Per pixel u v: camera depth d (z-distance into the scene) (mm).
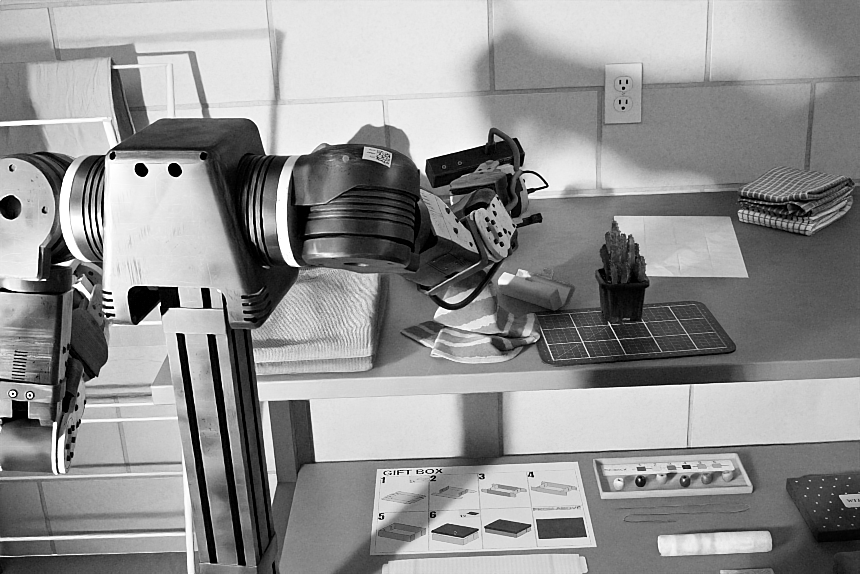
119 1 2044
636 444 2397
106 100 1996
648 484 2234
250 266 954
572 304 1695
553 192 2185
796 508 2138
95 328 1169
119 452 2405
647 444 2397
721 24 2056
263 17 2052
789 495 2180
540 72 2091
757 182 2012
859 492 2135
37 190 977
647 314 1641
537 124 2129
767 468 2275
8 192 983
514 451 2404
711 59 2081
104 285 980
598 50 2075
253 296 962
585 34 2064
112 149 935
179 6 2044
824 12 2047
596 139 2141
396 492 2254
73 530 2482
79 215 969
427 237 1024
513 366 1510
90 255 995
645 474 2269
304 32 2062
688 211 2070
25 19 2052
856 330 1566
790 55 2078
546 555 2035
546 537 2089
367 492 2260
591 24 2057
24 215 981
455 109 2118
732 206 2086
